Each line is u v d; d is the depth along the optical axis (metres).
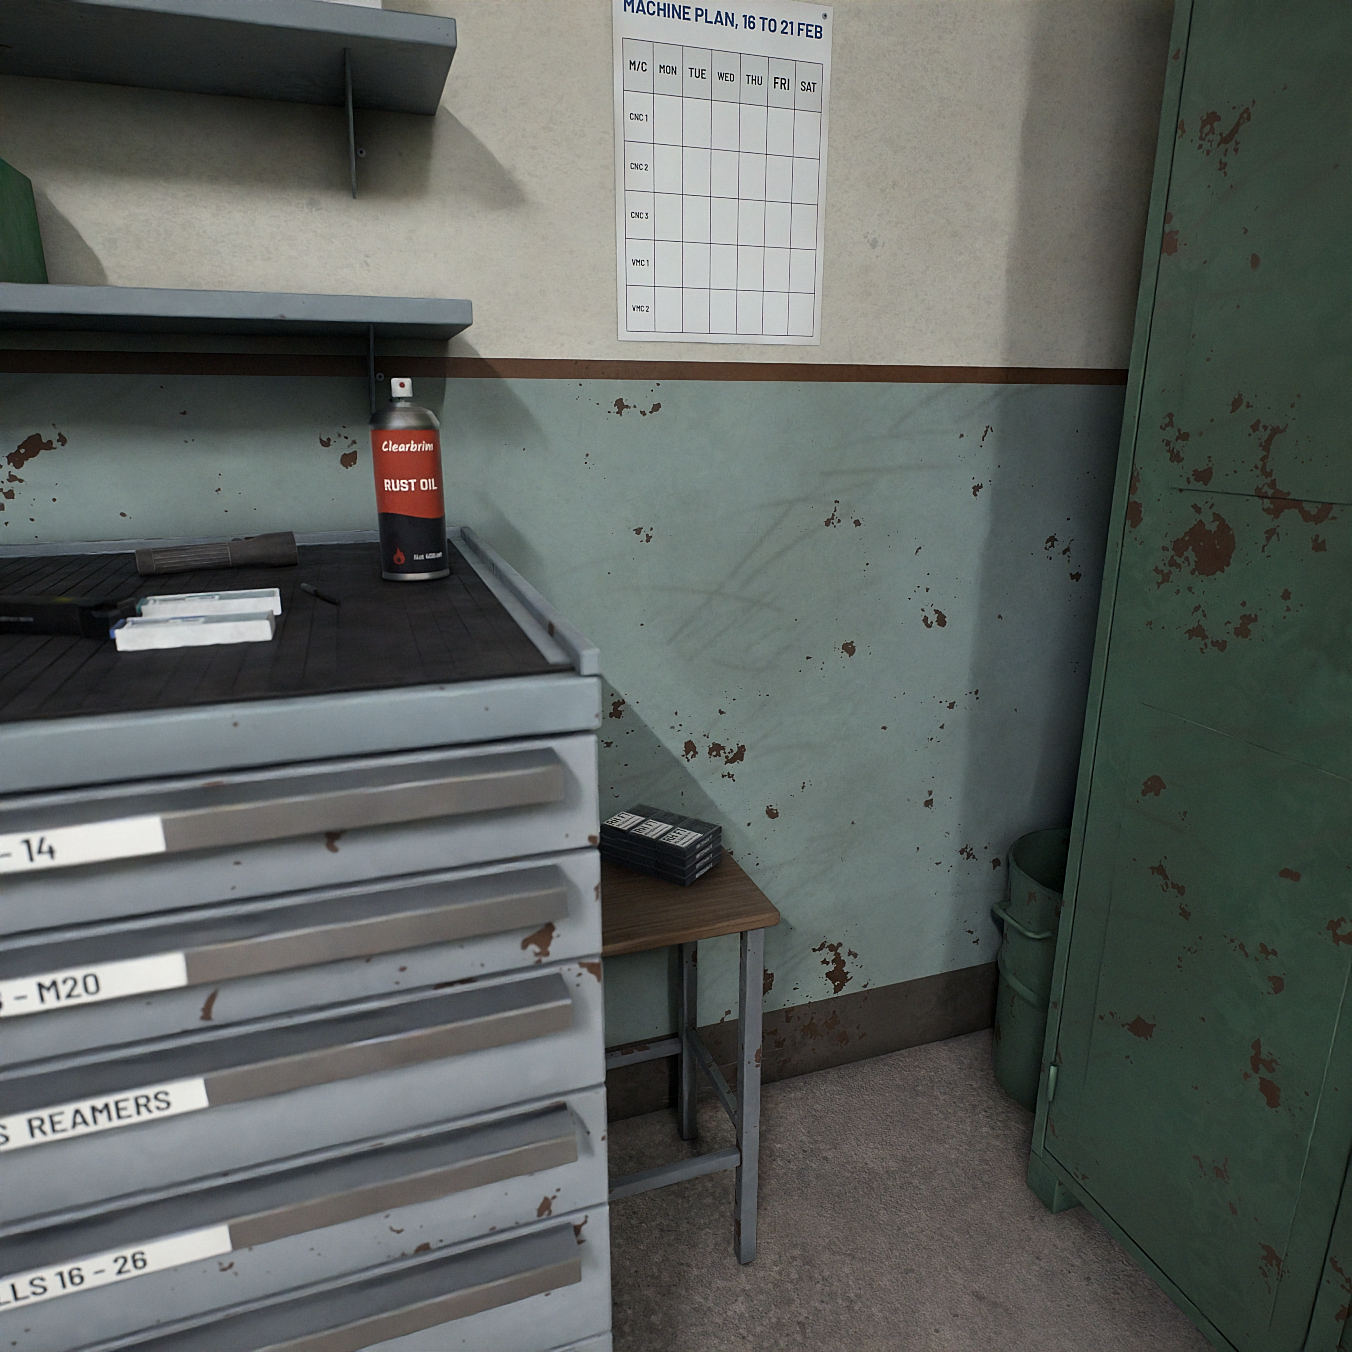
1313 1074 0.975
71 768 0.524
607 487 1.296
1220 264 0.993
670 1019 1.566
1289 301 0.925
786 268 1.298
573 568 1.310
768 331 1.313
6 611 0.696
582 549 1.308
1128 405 1.128
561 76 1.145
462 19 1.095
